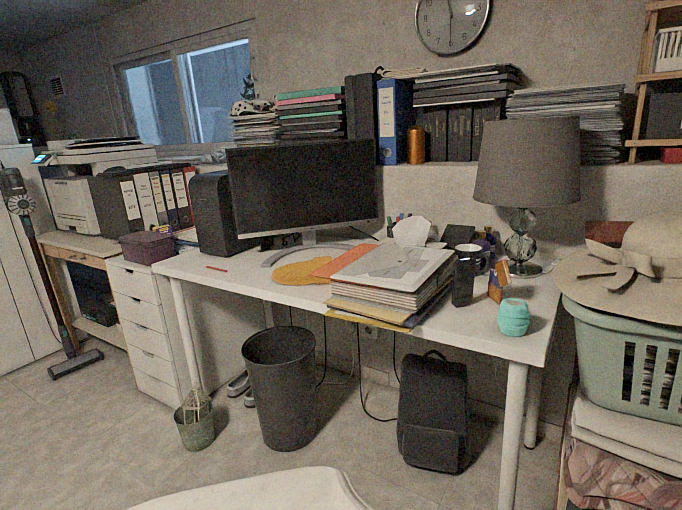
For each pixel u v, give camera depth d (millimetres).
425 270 1036
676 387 821
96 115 3243
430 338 952
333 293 1076
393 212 1604
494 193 1097
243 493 796
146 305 1676
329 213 1534
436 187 1475
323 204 1519
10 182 1949
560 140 1008
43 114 3735
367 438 1582
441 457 1352
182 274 1461
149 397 1924
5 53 3576
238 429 1677
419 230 1313
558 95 1213
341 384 1922
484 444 1514
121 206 1842
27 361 2277
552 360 1427
